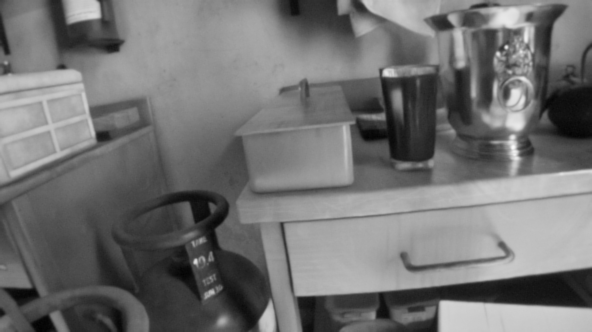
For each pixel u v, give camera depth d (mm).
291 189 441
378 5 737
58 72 682
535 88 401
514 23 371
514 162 439
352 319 931
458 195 406
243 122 1041
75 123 723
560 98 534
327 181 432
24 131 576
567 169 389
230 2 932
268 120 474
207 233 586
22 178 577
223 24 954
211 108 1036
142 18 965
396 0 732
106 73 1029
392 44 929
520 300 1153
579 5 833
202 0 936
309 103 593
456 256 442
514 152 442
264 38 957
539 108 417
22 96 577
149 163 1026
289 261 467
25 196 556
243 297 642
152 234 1002
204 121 1051
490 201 405
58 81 673
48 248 600
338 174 428
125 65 1016
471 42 407
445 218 426
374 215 435
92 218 740
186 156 1093
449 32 430
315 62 967
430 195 410
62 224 644
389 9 735
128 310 370
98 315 664
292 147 423
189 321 577
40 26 997
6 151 533
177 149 1089
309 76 981
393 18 740
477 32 396
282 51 965
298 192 439
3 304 335
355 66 959
